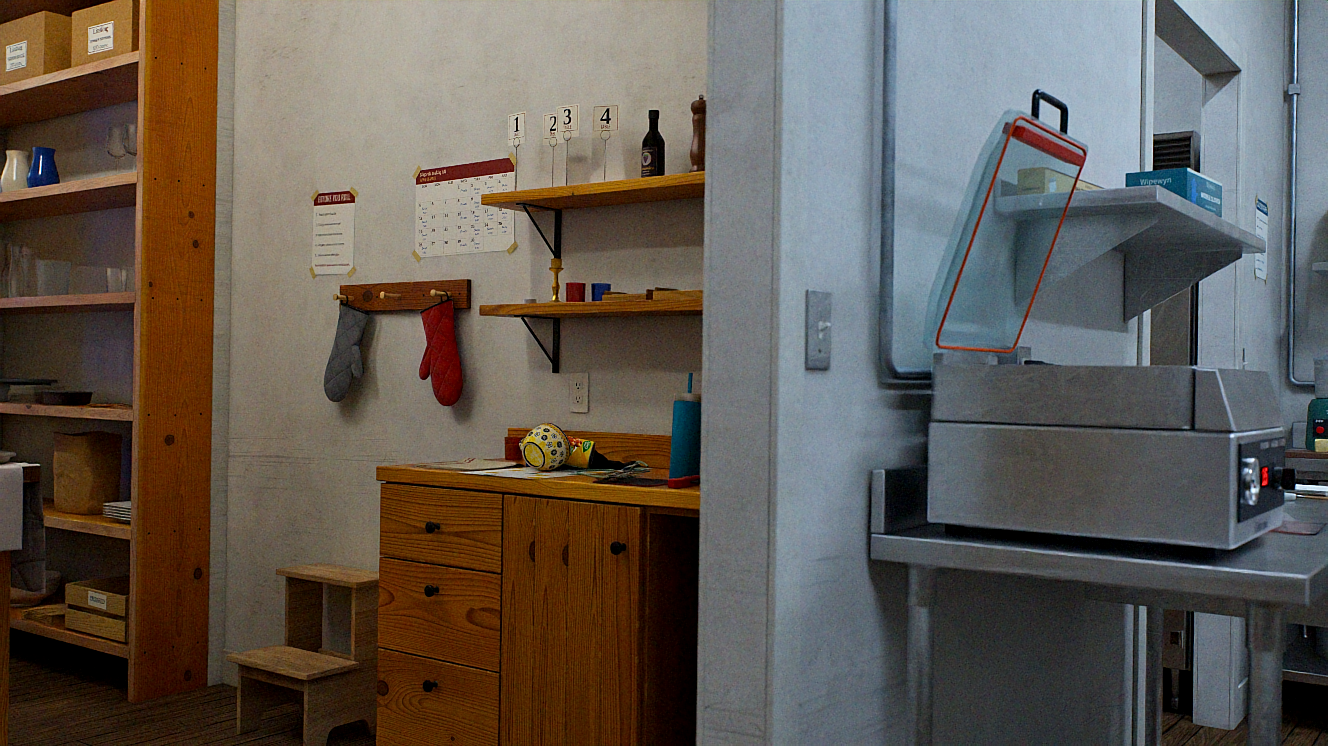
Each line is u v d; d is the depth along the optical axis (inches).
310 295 167.01
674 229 131.33
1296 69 186.85
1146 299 118.52
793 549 67.10
